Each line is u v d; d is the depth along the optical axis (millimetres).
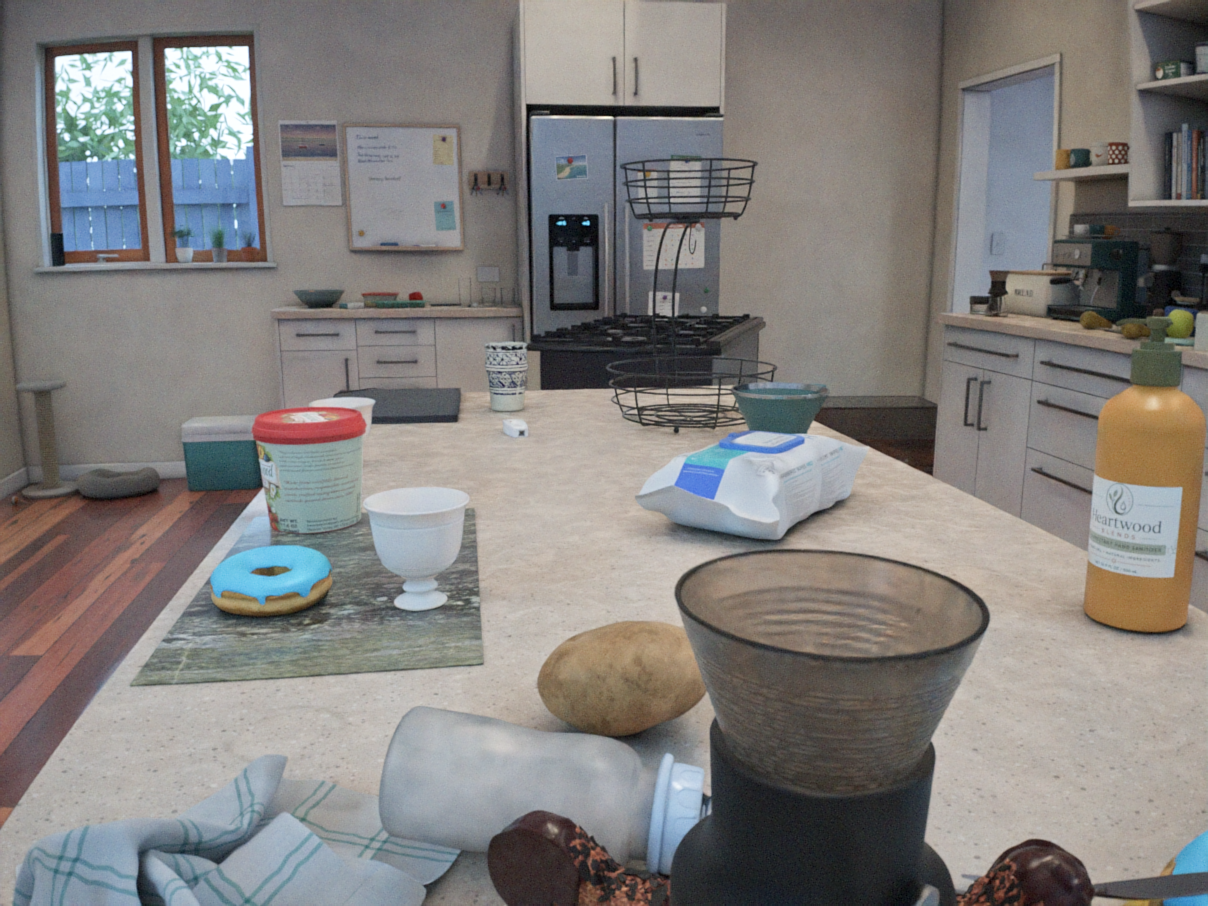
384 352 4843
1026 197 5506
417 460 1324
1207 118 3213
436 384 4909
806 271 5419
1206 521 2680
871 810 240
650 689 531
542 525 1005
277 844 422
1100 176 3778
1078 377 3289
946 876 274
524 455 1352
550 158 4402
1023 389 3627
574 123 4385
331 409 1047
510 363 1699
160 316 5008
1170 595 698
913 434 5150
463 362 4905
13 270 4858
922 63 5273
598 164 4435
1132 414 693
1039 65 4340
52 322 4938
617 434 1502
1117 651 679
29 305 4905
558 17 4413
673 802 422
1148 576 698
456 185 5063
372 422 1605
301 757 549
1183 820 463
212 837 416
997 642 702
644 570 862
